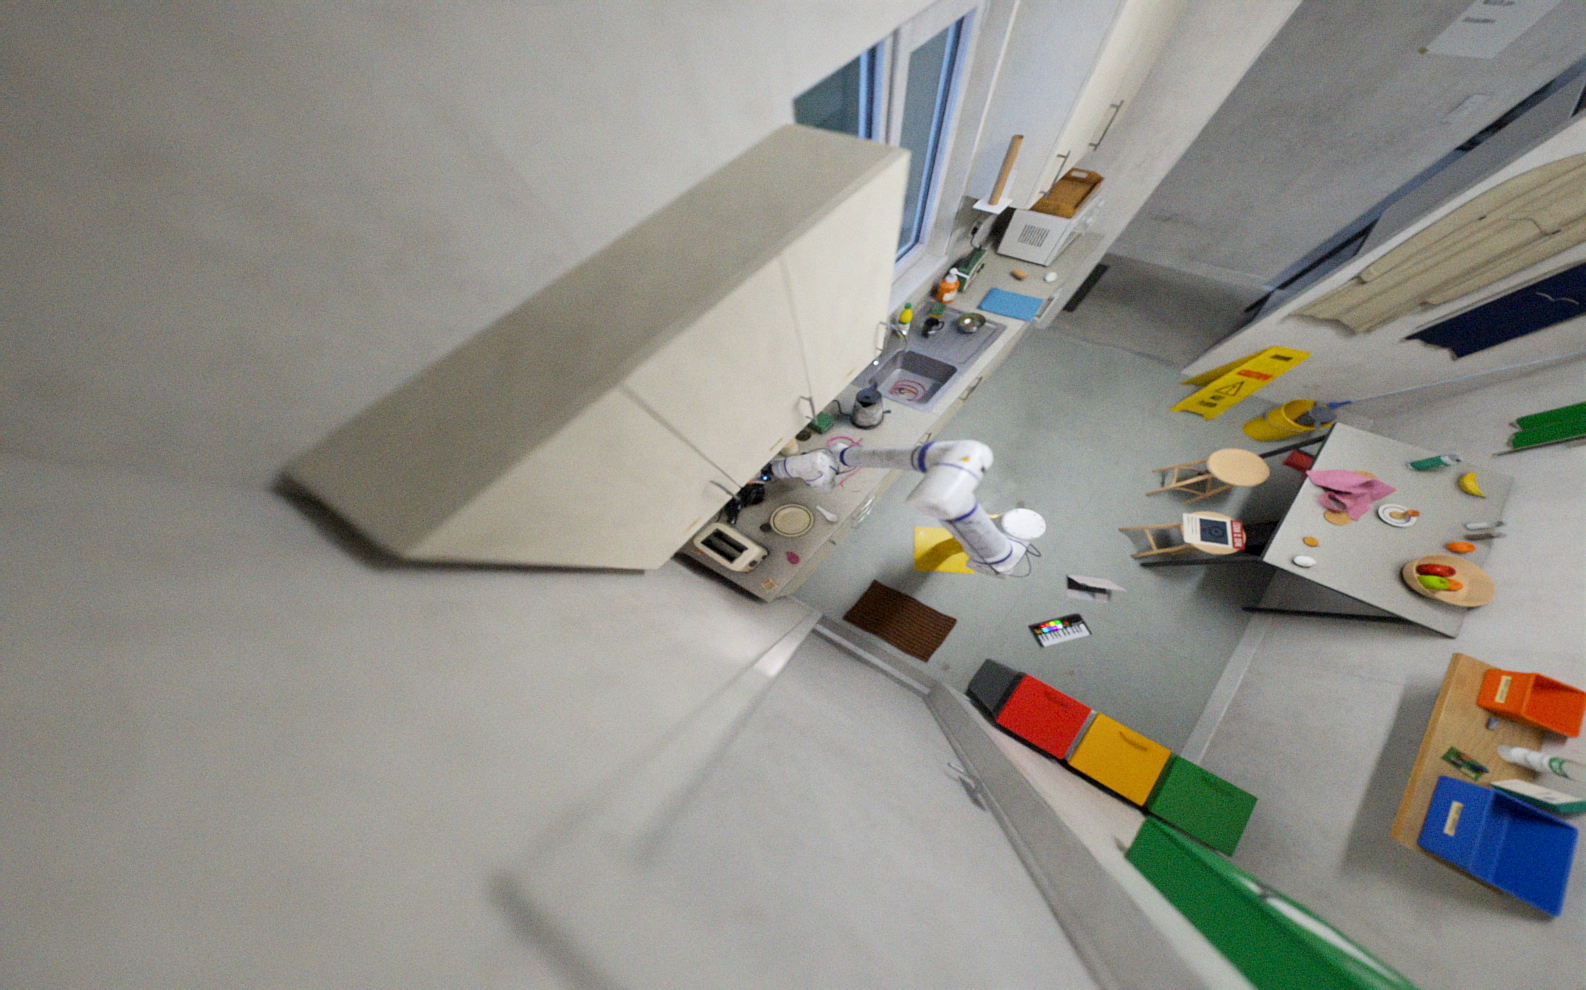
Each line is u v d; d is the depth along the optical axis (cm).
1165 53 150.0
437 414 52.1
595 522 68.6
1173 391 265.3
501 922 21.6
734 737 75.0
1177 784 144.2
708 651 77.1
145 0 28.0
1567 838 95.1
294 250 40.2
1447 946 99.6
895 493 252.5
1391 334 194.6
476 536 50.8
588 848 26.9
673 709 50.9
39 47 26.6
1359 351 207.9
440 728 31.0
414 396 53.7
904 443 167.6
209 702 24.5
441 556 48.7
